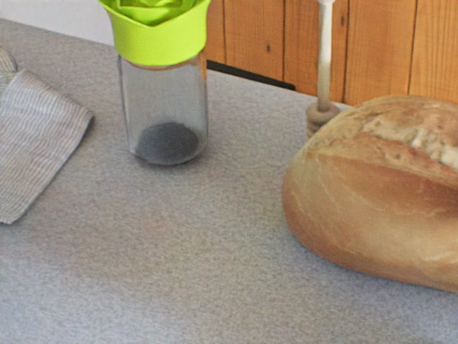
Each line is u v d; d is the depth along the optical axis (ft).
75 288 1.662
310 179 1.608
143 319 1.608
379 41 5.486
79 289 1.660
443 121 1.579
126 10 1.691
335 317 1.607
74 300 1.641
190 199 1.835
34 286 1.666
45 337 1.578
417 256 1.520
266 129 1.995
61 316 1.613
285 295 1.646
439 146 1.545
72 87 2.118
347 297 1.640
